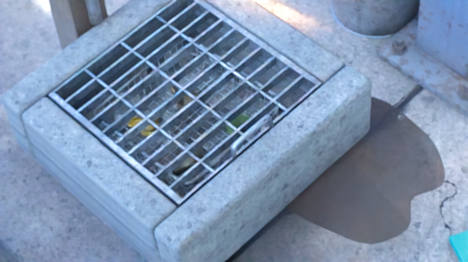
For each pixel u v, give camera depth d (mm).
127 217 2057
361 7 2372
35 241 2193
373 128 2310
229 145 2128
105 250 2170
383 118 2325
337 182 2233
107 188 2054
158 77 2387
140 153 2265
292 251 2142
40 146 2203
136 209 2019
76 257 2164
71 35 2347
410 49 2413
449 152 2263
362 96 2177
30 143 2264
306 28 2498
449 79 2354
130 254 2161
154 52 2258
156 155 2103
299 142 2092
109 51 2272
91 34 2294
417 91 2373
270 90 2251
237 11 2307
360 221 2173
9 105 2197
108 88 2207
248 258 2139
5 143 2348
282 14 2529
